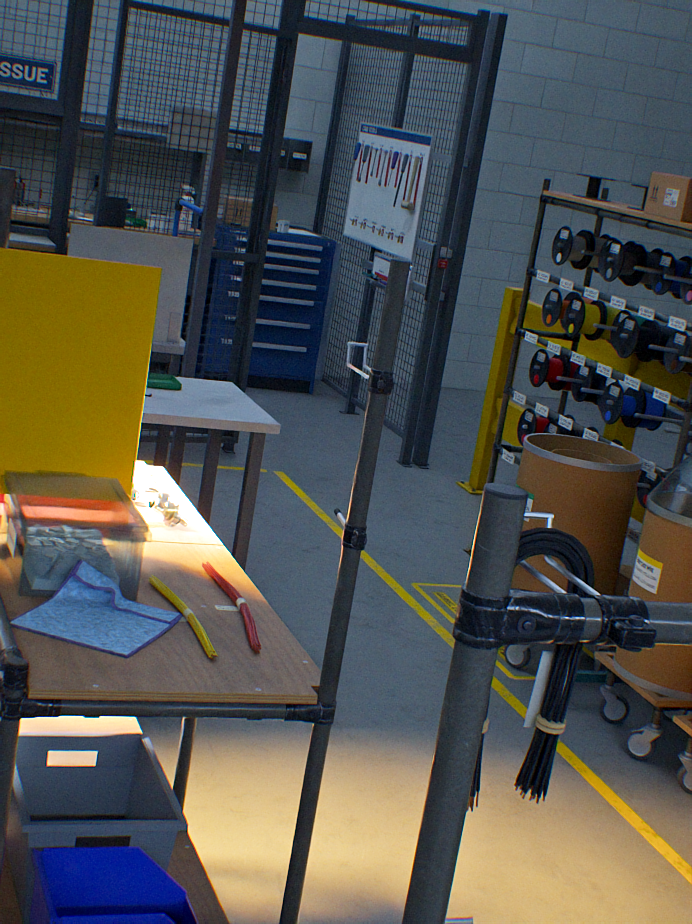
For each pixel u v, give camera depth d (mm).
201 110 7202
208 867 3652
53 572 2473
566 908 3743
